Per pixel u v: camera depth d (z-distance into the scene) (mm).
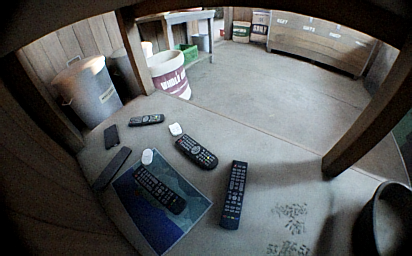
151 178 374
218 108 1134
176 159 452
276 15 1750
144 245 256
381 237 166
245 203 340
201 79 1512
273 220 298
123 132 547
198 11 1174
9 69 157
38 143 220
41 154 207
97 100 739
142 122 563
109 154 463
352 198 290
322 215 280
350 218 249
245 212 322
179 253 249
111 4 280
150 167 426
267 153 454
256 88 1344
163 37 1493
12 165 94
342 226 241
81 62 625
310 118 1008
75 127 925
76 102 646
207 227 298
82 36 757
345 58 1512
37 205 103
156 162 440
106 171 387
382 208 225
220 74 1587
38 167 166
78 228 154
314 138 860
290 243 245
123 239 253
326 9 184
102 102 775
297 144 470
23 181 103
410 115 544
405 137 566
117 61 895
